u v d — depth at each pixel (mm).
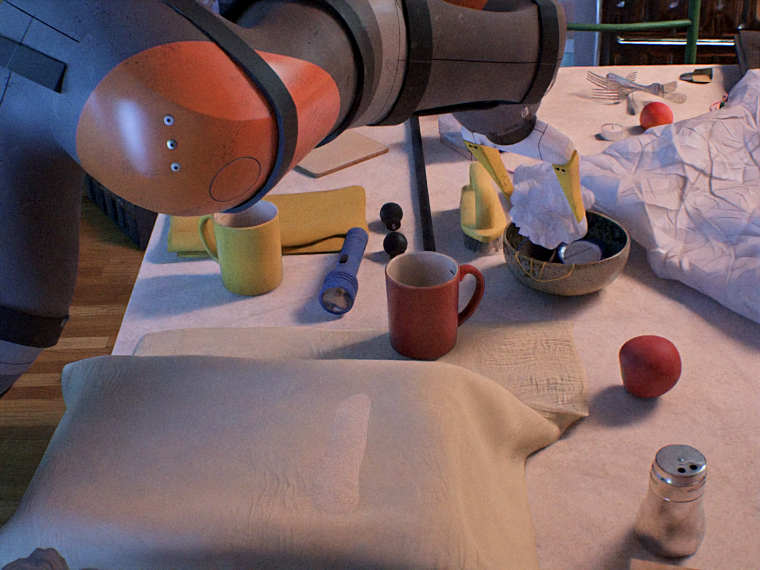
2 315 723
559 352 1292
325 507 850
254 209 1447
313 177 1731
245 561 815
